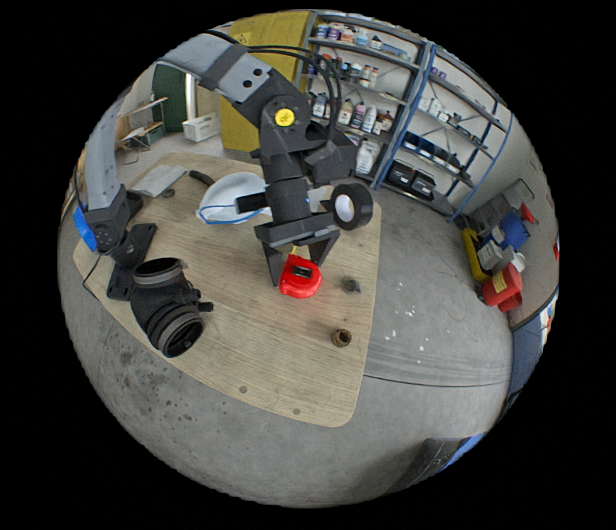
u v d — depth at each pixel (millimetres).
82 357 412
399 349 970
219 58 89
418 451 578
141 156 1744
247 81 119
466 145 1430
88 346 525
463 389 824
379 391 820
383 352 950
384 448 619
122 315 230
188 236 350
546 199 674
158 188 399
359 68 1104
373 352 944
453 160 1511
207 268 319
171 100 1742
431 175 1907
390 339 1000
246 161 1820
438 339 1033
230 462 487
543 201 764
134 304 176
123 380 554
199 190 436
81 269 234
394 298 1165
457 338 1051
